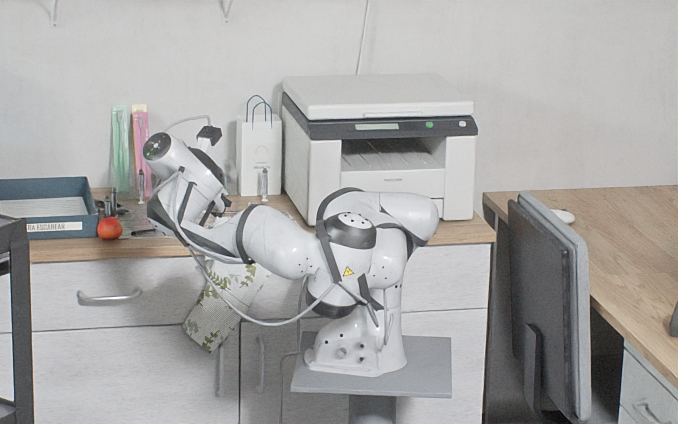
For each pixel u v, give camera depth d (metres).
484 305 4.236
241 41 4.423
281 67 4.465
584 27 4.608
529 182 4.703
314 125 4.108
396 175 4.163
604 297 3.887
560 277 3.830
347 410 4.239
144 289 4.040
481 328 4.252
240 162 4.386
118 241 4.024
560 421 4.111
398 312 3.845
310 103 4.119
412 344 4.010
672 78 4.704
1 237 3.256
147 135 4.389
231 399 4.166
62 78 4.353
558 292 3.858
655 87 4.701
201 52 4.409
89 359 4.061
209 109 4.457
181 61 4.405
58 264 3.979
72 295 4.008
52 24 4.305
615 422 3.956
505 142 4.655
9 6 4.273
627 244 4.261
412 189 4.182
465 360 4.268
